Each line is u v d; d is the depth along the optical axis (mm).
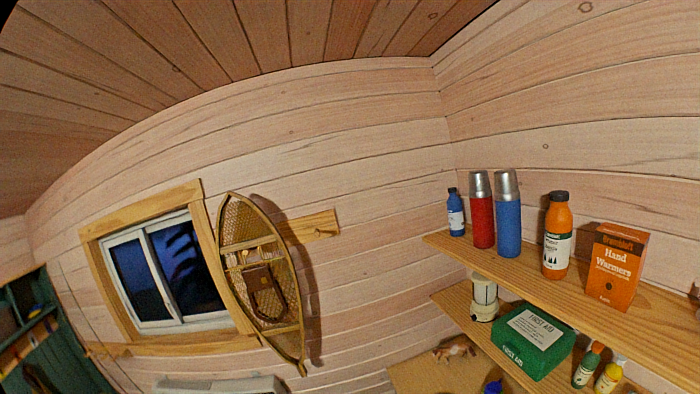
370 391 1035
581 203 406
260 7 360
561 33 291
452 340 1083
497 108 616
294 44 582
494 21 465
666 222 165
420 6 472
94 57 180
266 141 761
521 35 406
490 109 647
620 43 160
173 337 772
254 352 852
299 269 857
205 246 738
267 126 754
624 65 178
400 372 957
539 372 370
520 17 374
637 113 194
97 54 182
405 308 990
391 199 900
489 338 620
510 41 451
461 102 777
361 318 945
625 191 272
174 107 644
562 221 364
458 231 823
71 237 519
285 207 810
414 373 929
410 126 877
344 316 924
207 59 482
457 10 487
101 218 578
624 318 190
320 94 781
